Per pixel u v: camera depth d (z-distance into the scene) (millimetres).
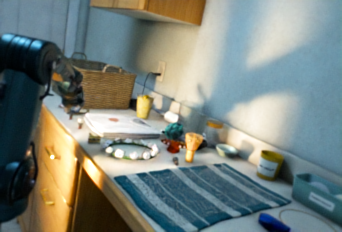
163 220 689
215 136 1375
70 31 2675
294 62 1093
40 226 1402
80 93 911
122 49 2181
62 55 691
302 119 1063
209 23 1453
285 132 1115
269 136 1169
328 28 1001
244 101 1270
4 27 2404
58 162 1208
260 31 1214
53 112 1341
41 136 1433
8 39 562
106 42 2406
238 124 1294
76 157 1017
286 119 1113
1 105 558
